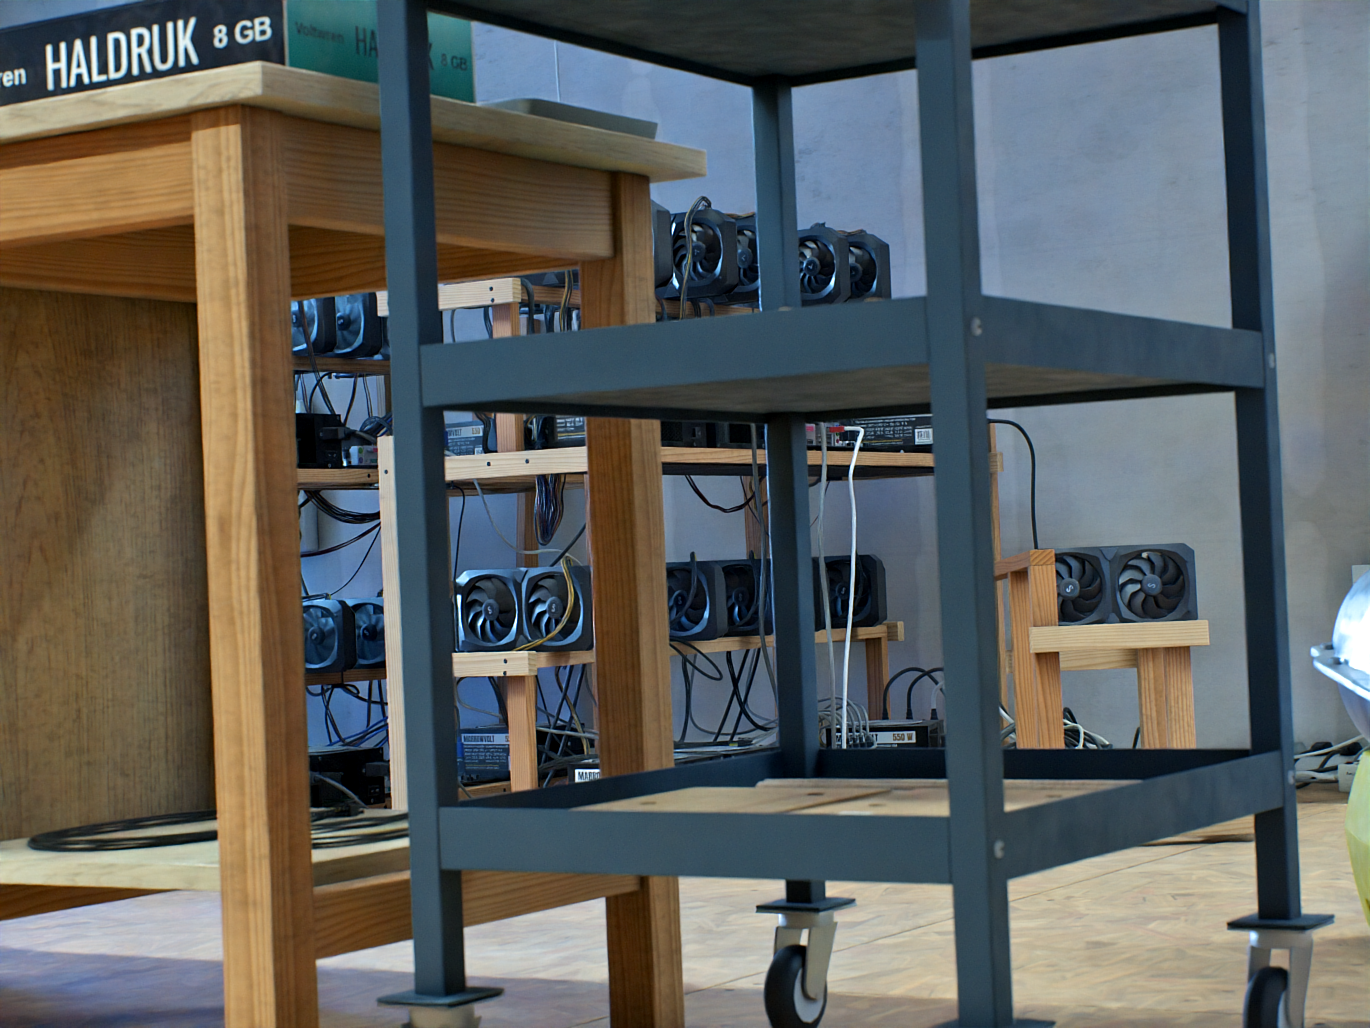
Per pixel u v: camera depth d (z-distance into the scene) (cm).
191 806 240.7
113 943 293.7
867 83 479.8
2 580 223.2
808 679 218.5
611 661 221.4
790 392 193.6
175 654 239.9
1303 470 437.7
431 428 178.8
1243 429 197.7
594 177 219.0
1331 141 434.9
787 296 218.4
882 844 160.0
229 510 183.1
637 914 220.2
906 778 215.0
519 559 510.4
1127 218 453.6
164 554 239.3
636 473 220.7
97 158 190.0
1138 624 348.2
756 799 187.8
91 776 230.7
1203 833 346.7
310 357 448.7
